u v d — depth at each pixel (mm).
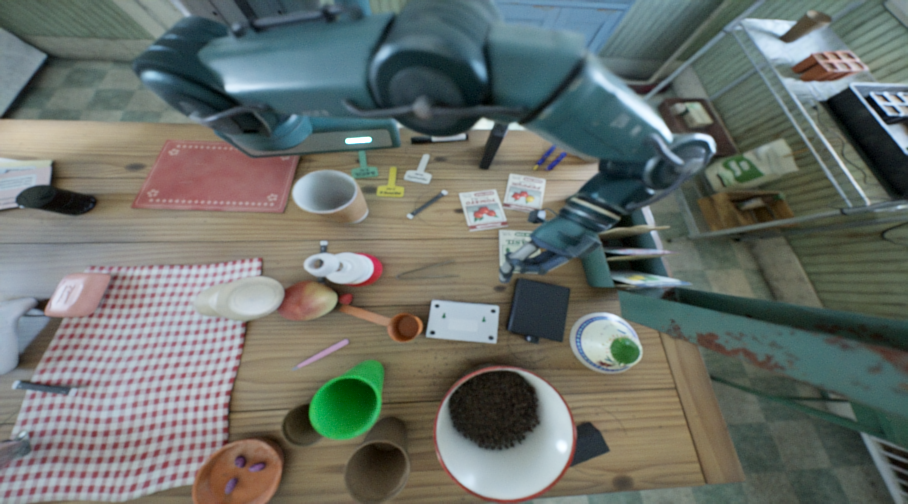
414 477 329
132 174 458
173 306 383
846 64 825
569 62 136
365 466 302
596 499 904
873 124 735
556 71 139
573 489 335
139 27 1317
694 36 1377
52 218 421
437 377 372
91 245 410
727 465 354
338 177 380
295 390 356
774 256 1210
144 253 410
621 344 358
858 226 934
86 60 1489
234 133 245
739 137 1345
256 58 172
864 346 156
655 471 347
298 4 326
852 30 981
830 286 1047
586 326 400
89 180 449
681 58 1577
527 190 493
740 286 1225
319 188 395
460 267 433
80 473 309
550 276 436
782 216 1086
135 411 336
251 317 286
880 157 727
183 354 361
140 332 367
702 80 1525
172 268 401
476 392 345
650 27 1376
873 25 934
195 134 497
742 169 1117
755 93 1276
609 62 1588
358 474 288
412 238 446
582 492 334
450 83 143
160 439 326
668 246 1279
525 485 280
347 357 374
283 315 330
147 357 357
